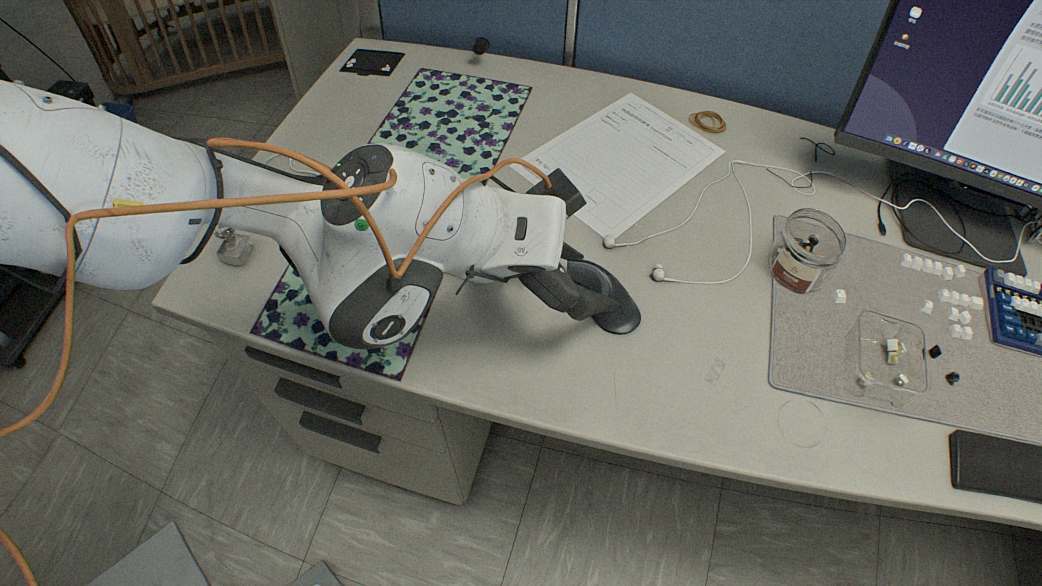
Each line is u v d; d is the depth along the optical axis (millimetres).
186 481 1297
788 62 977
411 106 1004
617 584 1219
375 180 424
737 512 1320
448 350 724
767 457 650
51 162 249
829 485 627
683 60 1042
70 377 1435
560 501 1334
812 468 641
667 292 786
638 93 1047
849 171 952
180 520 1234
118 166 284
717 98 1052
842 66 945
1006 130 697
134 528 1203
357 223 424
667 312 767
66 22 2806
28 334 1435
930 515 1289
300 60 1568
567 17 1034
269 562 1202
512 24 1076
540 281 590
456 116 989
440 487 1180
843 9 859
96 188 272
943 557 1218
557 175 578
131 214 268
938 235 858
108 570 582
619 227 850
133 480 1278
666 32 1006
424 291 488
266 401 1067
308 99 1020
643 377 710
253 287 769
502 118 988
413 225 447
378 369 704
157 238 313
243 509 1272
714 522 1306
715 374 715
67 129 258
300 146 941
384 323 485
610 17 1013
